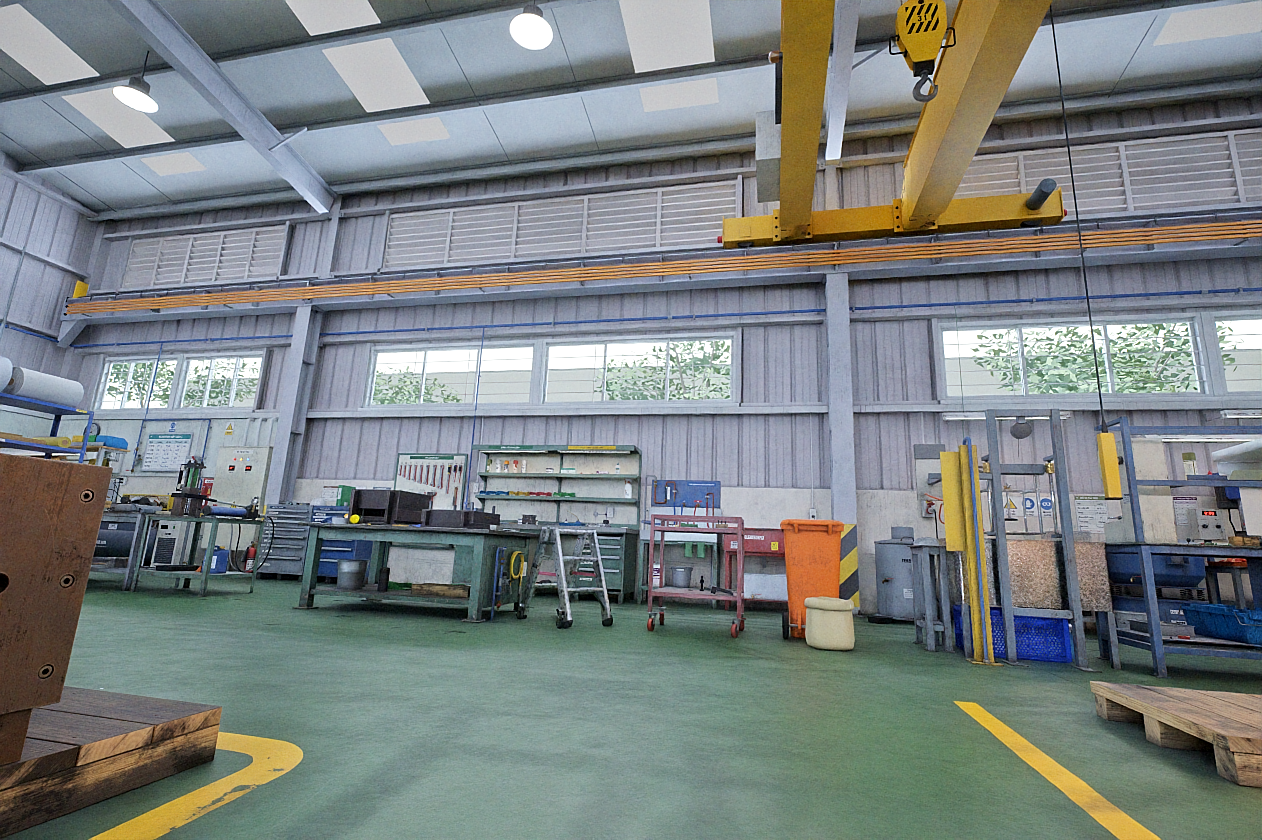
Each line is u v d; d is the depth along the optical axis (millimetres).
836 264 7393
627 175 8955
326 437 9166
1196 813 1580
